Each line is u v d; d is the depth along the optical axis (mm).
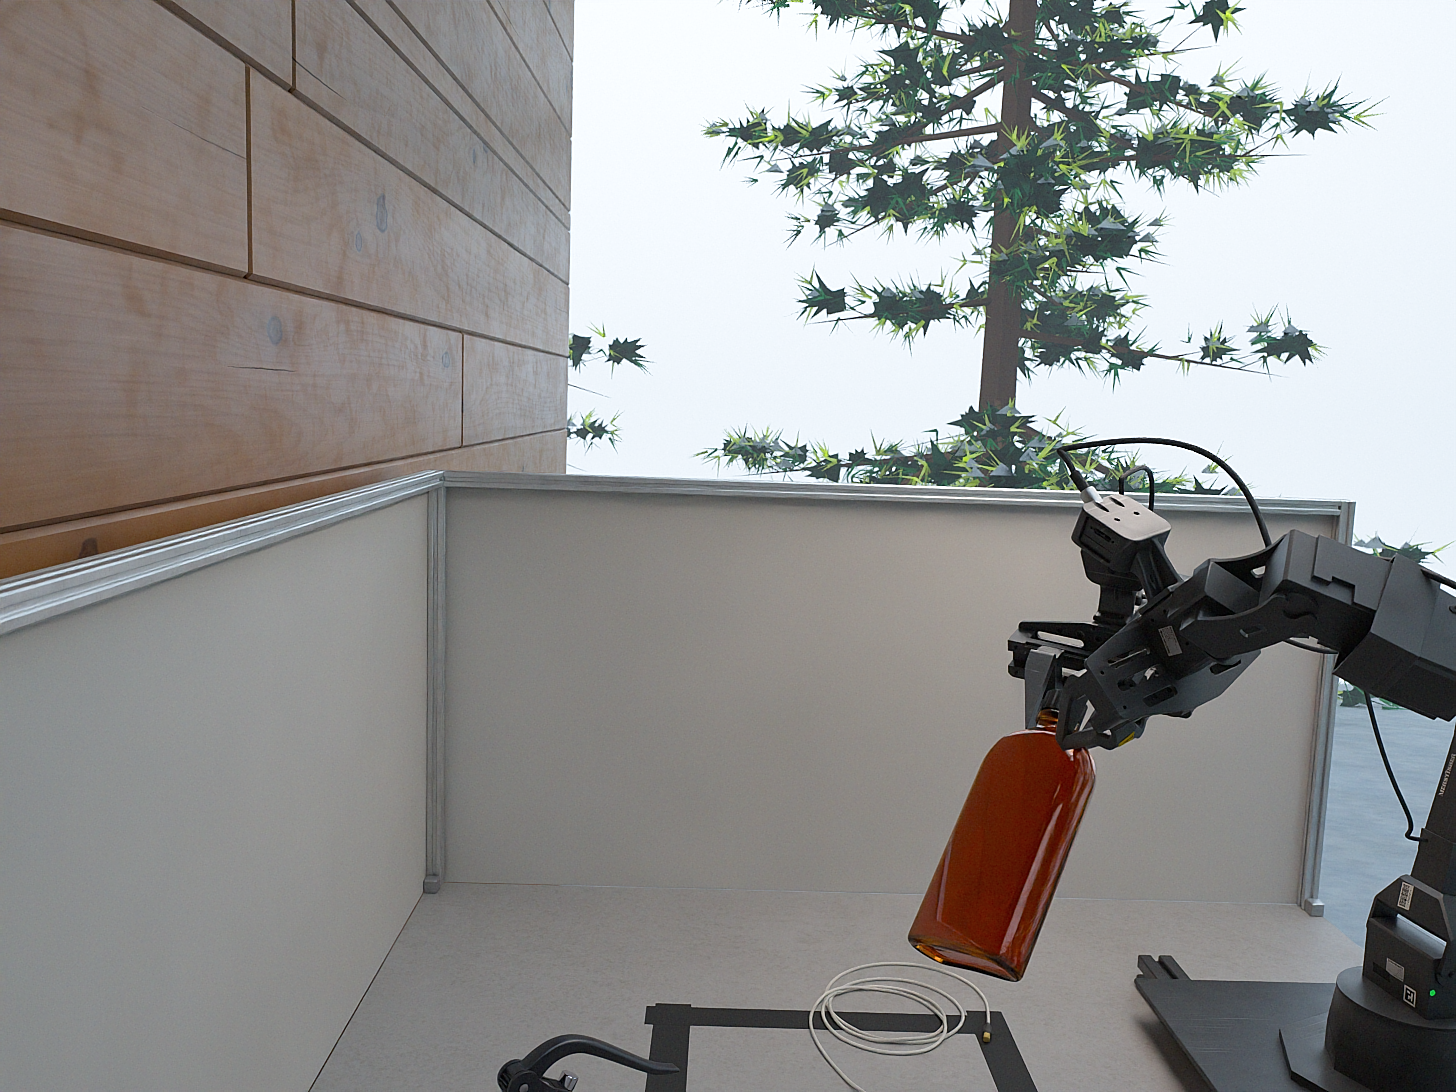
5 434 724
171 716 832
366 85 1399
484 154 2064
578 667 1628
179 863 852
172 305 935
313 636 1131
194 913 881
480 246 2056
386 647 1395
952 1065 1243
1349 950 1543
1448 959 1095
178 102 932
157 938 821
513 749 1640
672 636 1624
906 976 1433
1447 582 672
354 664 1268
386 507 1375
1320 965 1498
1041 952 1508
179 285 945
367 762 1330
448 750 1639
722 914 1587
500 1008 1327
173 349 939
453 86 1826
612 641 1624
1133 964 1484
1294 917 1639
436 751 1619
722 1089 1186
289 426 1193
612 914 1576
